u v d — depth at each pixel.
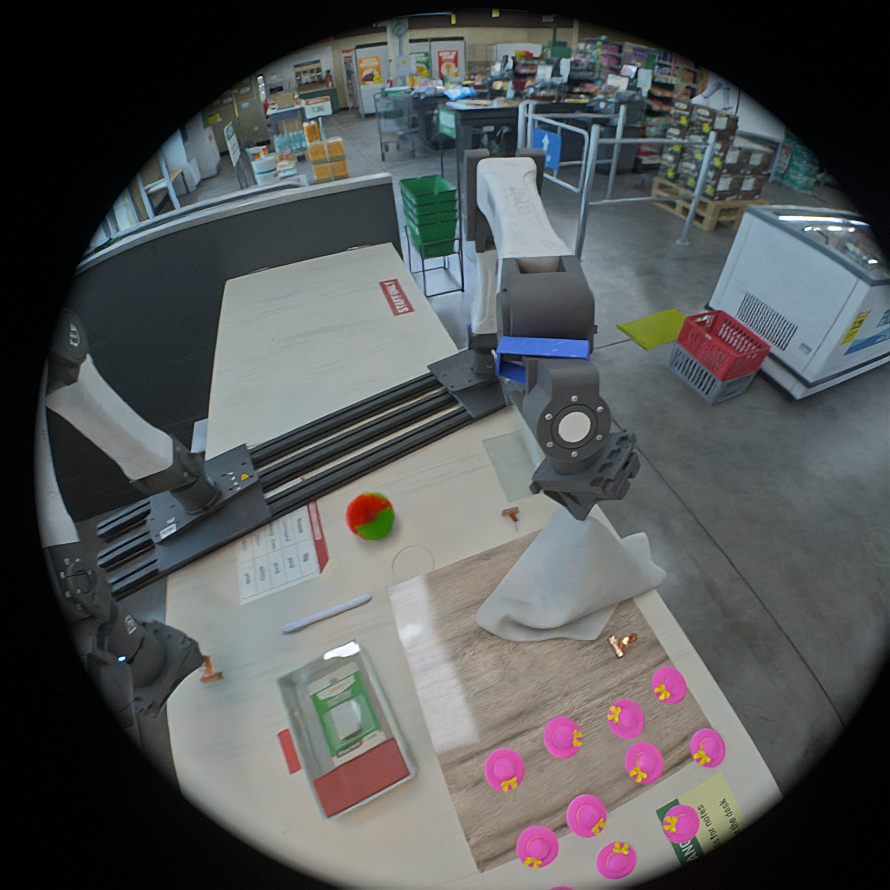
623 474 0.367
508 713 0.478
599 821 0.389
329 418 0.775
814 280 1.777
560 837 0.390
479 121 4.239
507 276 0.312
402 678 0.506
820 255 1.696
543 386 0.293
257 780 0.421
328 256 1.331
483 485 0.704
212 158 5.939
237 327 1.054
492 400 0.792
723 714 0.466
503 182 0.380
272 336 1.016
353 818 0.402
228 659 0.515
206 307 1.293
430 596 0.576
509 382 0.372
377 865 0.369
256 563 0.608
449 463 0.736
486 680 0.504
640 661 0.514
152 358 1.328
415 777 0.433
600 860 0.368
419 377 0.849
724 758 0.432
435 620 0.554
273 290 1.184
